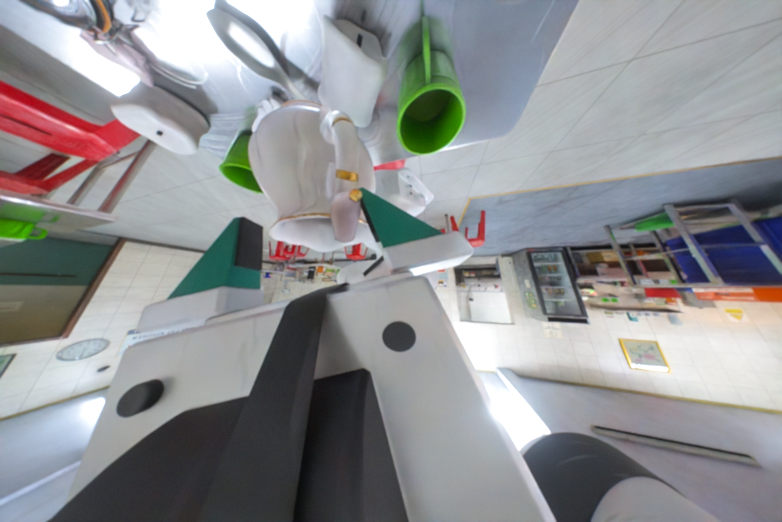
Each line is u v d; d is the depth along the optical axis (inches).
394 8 6.01
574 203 58.69
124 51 6.79
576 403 89.71
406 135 8.93
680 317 104.02
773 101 26.69
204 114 9.79
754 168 41.12
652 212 64.66
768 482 53.43
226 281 2.02
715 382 92.62
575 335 115.05
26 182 31.10
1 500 45.77
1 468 54.76
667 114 28.84
